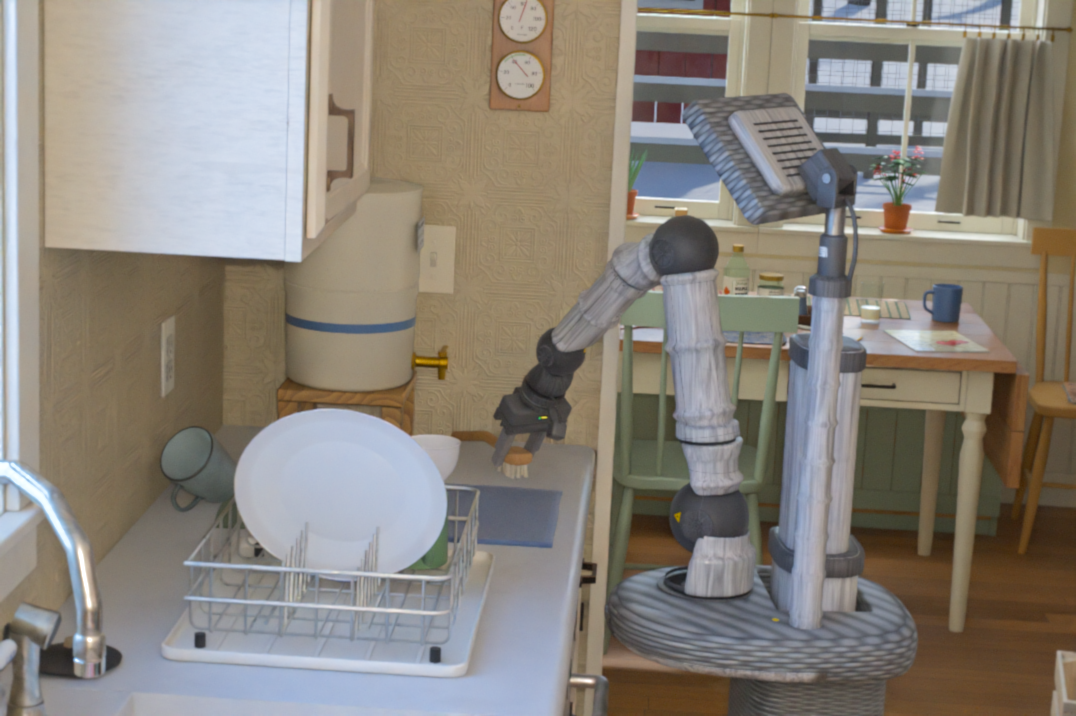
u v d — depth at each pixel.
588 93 3.411
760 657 2.836
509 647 2.519
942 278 6.661
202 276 3.328
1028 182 6.501
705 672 2.862
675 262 2.937
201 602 2.523
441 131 3.437
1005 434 5.397
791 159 2.787
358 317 3.230
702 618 2.899
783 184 2.734
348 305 3.224
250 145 2.400
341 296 3.218
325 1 2.388
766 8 6.516
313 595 2.666
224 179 2.409
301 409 3.437
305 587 2.617
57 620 2.179
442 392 3.525
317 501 2.594
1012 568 6.080
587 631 3.594
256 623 2.551
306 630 2.534
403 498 2.582
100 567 2.752
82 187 2.421
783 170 2.755
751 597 3.000
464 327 3.500
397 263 3.240
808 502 2.841
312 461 2.560
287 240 2.419
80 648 1.767
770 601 2.989
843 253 2.779
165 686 2.340
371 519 2.604
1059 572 6.062
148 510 3.025
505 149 3.437
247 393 3.544
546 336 3.174
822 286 2.777
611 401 3.497
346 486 2.578
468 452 3.444
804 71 6.678
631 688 4.970
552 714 2.315
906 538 6.338
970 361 5.283
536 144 3.433
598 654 3.586
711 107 2.759
